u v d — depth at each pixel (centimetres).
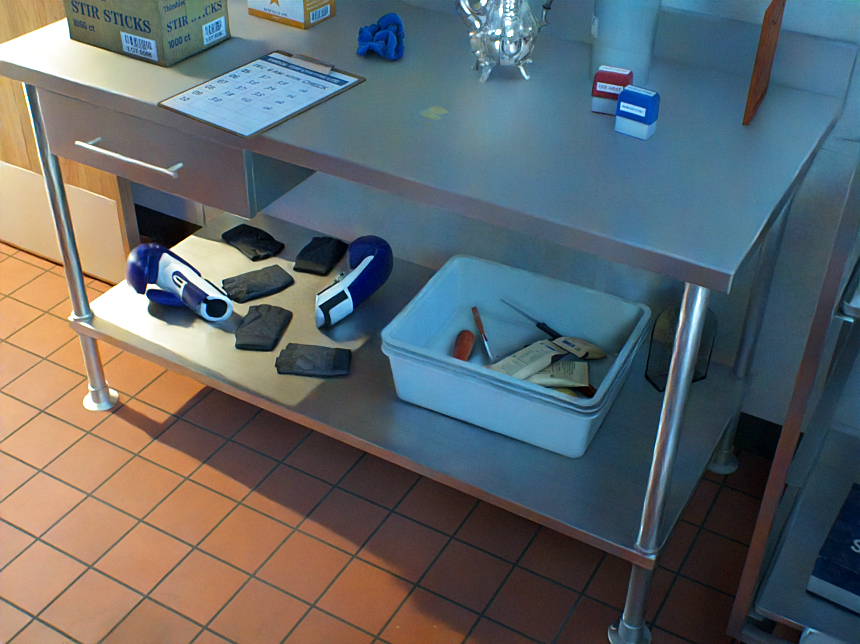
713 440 216.8
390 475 243.2
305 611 211.8
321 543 226.3
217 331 243.7
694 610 213.7
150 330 243.6
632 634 204.5
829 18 194.0
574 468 209.5
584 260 248.7
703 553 225.9
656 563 192.8
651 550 191.3
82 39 212.0
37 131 218.4
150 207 318.4
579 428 205.0
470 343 230.1
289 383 229.1
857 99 198.8
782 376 237.6
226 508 234.0
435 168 172.5
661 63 209.4
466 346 228.5
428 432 217.2
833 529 192.1
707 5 204.0
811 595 192.6
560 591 217.0
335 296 242.4
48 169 223.4
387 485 240.6
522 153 177.3
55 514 231.7
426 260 273.6
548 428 209.0
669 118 189.2
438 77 202.0
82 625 208.2
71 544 224.9
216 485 239.7
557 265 253.3
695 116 190.0
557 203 164.0
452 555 224.3
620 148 179.4
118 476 241.4
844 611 189.8
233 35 217.4
